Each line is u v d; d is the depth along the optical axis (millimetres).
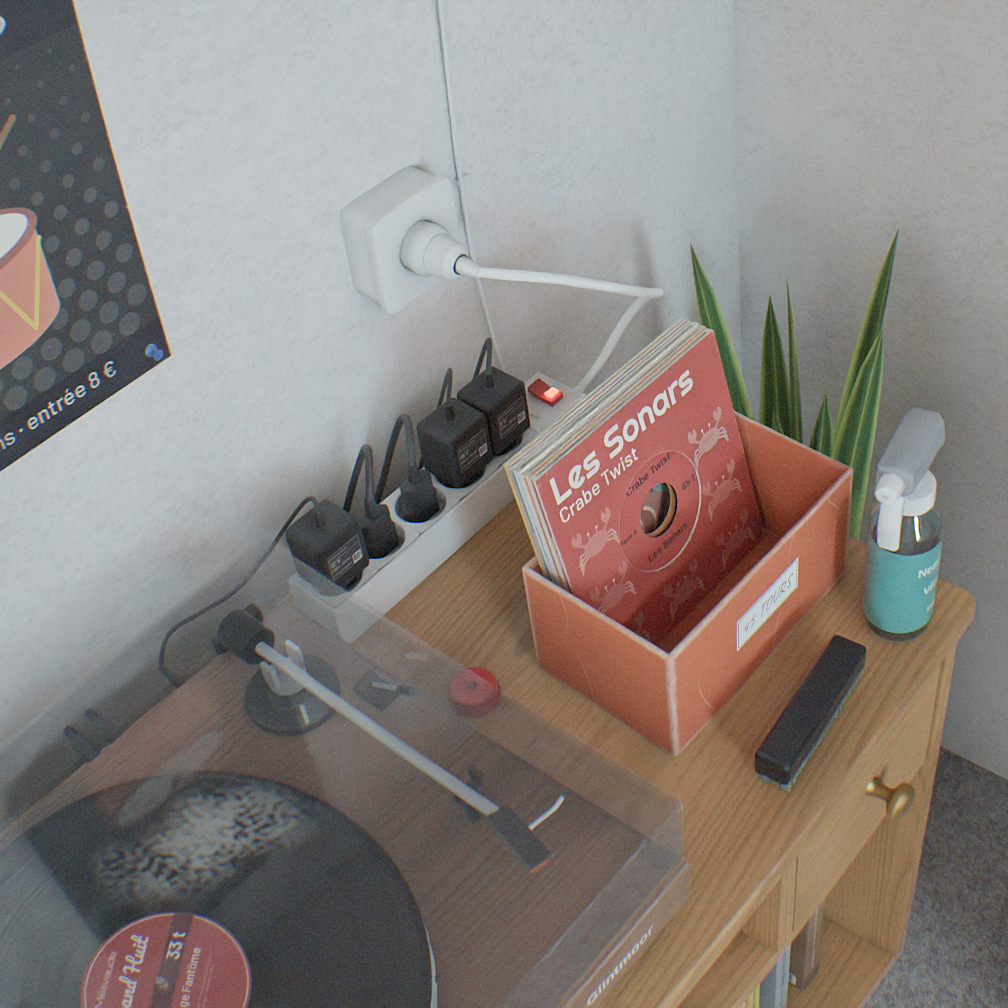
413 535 1019
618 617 932
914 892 1537
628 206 1311
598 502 905
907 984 1438
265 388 999
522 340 1239
